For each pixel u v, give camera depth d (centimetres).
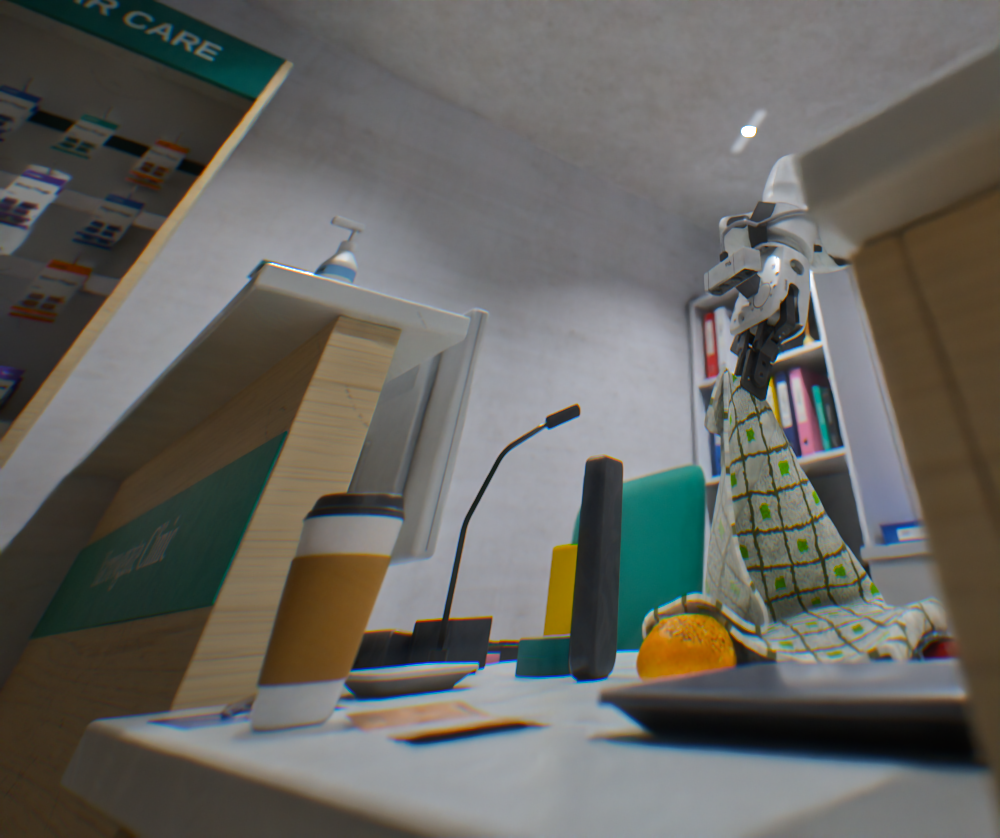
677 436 237.2
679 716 21.5
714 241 334.4
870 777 15.6
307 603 33.2
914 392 16.0
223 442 73.2
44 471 115.2
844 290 254.1
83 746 37.4
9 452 96.0
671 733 22.0
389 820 15.7
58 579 109.6
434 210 211.4
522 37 219.6
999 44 16.5
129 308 137.2
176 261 148.5
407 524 75.1
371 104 216.1
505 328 206.6
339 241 180.8
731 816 13.2
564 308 230.4
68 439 119.7
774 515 50.5
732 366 253.3
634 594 101.3
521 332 210.4
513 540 171.1
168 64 143.6
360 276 179.8
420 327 68.6
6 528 108.5
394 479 80.5
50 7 131.2
